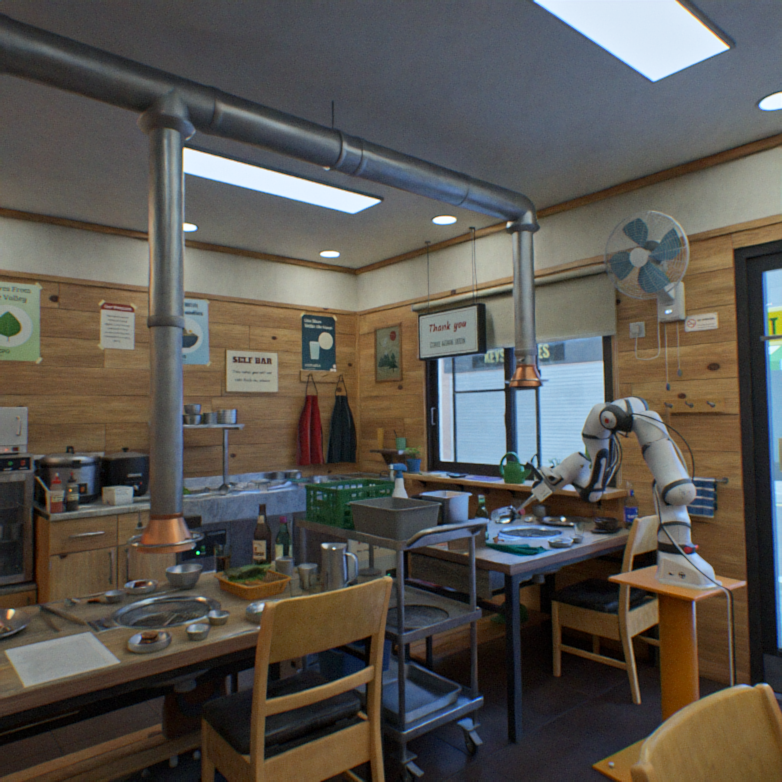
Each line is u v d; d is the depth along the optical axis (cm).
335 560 211.6
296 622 168.5
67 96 241.7
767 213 290.6
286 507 405.5
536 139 286.2
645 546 291.1
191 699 236.1
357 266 525.4
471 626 245.9
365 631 185.4
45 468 347.5
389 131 275.8
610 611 294.7
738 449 298.5
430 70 227.3
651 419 227.8
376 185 340.5
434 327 441.6
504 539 294.2
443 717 230.2
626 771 227.1
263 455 473.7
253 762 168.7
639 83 238.6
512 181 337.7
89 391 396.4
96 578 330.9
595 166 318.8
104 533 334.4
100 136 276.3
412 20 198.3
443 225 414.7
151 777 221.0
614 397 349.0
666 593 213.5
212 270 453.8
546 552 271.8
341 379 521.1
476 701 241.8
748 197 297.1
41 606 198.7
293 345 494.8
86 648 166.2
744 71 231.3
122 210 374.9
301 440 489.5
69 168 311.0
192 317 442.1
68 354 389.5
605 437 247.5
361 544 454.3
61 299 388.2
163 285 196.7
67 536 322.8
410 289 484.9
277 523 402.1
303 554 272.6
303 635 170.6
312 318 507.3
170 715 229.8
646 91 244.7
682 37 206.3
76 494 328.1
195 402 441.0
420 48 213.5
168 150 199.0
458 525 227.4
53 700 143.8
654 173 329.4
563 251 377.0
